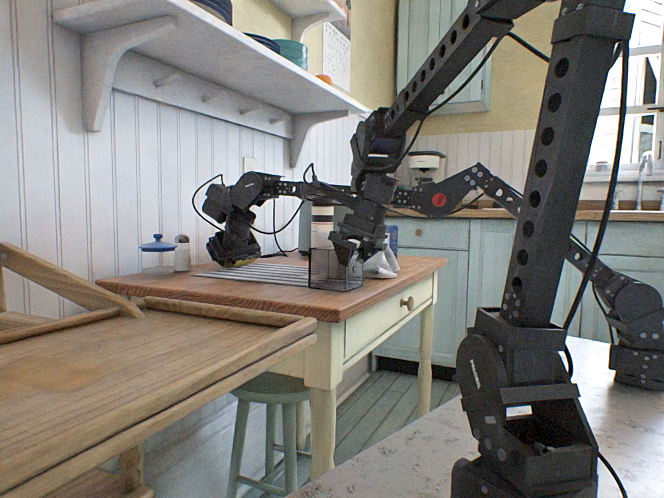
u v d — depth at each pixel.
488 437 0.417
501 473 0.417
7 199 0.779
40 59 0.817
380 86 2.465
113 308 0.549
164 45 0.942
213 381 0.343
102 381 0.348
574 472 0.392
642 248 1.900
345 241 0.767
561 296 2.052
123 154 0.988
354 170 0.855
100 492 0.532
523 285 0.407
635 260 1.914
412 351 2.368
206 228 1.245
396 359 2.486
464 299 2.232
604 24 0.336
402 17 2.564
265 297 0.757
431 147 2.844
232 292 0.797
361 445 1.712
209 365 0.343
